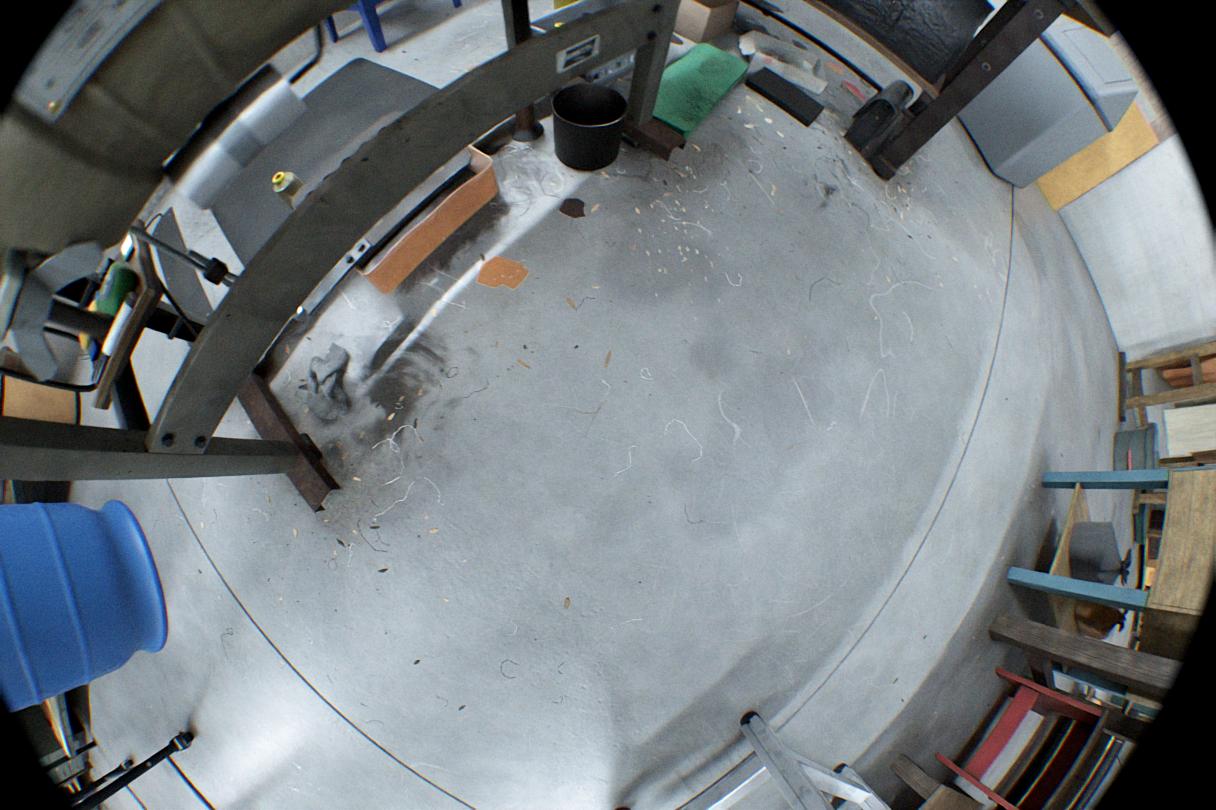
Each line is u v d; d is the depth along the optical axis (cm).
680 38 71.1
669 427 58.4
